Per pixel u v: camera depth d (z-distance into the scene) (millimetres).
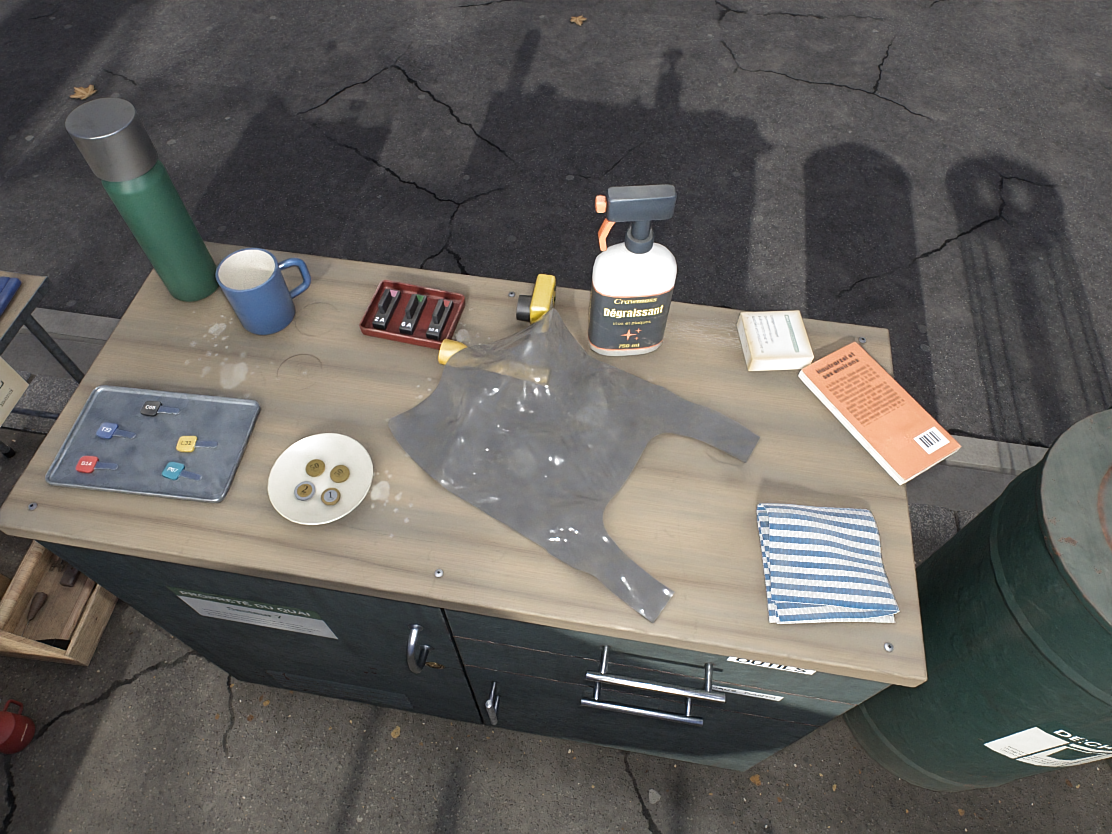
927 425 947
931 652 1200
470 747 1575
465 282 1098
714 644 806
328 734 1588
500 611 832
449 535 874
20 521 881
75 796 1520
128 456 927
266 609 1034
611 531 878
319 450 931
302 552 861
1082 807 1519
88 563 990
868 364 1000
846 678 857
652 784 1538
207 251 1051
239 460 923
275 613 1045
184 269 1020
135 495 901
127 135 854
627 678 885
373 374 1003
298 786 1532
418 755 1566
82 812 1504
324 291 1086
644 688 881
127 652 1681
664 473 922
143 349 1025
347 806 1513
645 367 1012
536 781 1540
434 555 860
